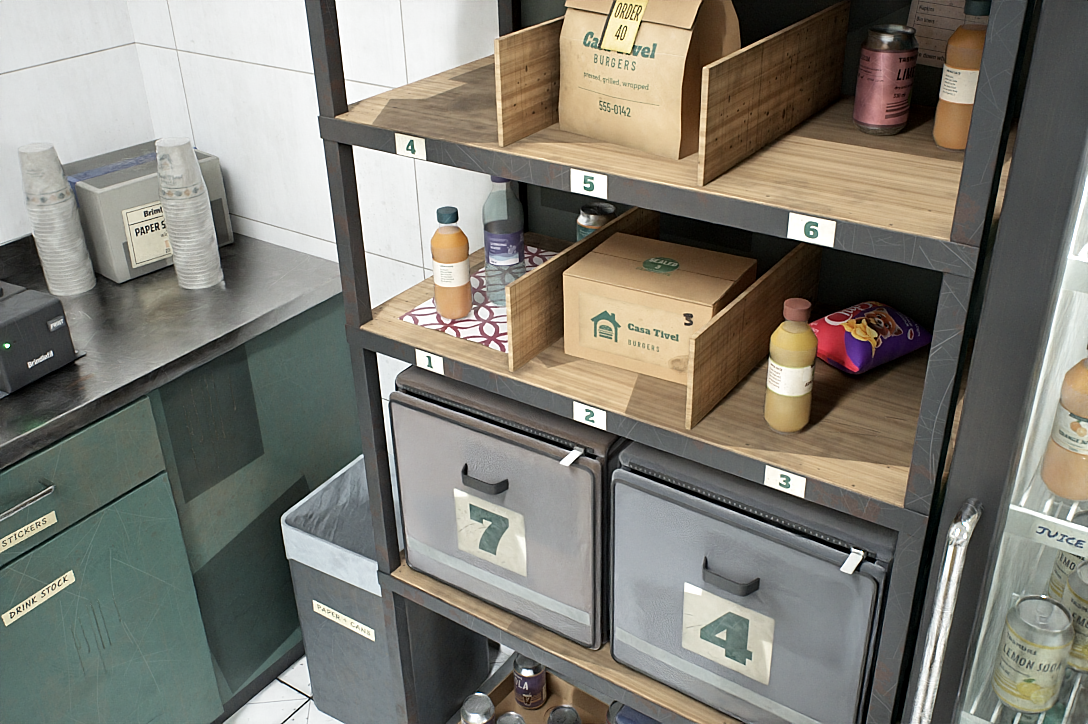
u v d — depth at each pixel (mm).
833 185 1167
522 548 1639
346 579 2077
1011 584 1275
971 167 991
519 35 1278
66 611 1847
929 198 1126
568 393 1414
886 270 1552
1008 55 933
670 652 1546
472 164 1332
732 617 1440
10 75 2134
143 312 2065
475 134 1359
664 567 1478
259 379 2115
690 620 1490
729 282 1407
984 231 1012
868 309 1430
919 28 1386
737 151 1225
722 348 1346
